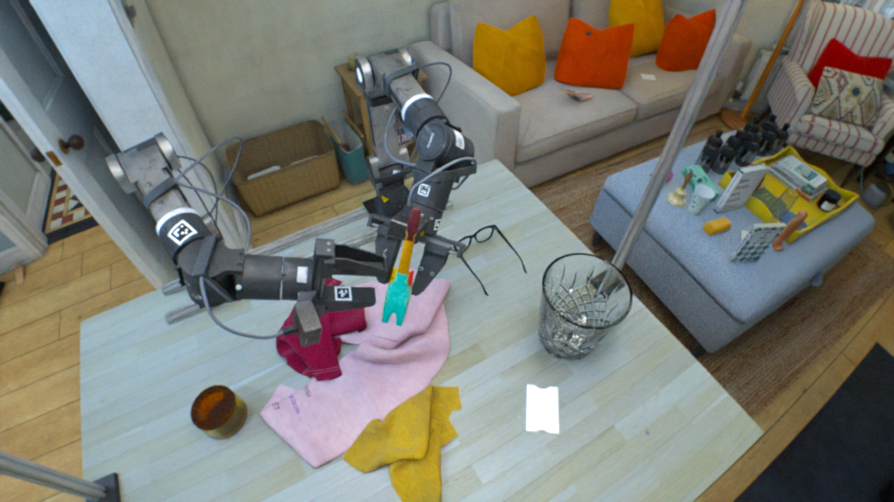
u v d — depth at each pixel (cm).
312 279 52.5
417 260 100.2
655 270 171.5
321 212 230.5
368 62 70.9
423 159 58.9
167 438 71.7
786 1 245.9
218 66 198.0
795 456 143.8
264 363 82.4
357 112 258.4
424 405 75.0
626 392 78.9
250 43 198.6
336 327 85.0
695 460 70.1
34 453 141.1
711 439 72.4
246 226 223.4
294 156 250.2
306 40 212.2
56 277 198.7
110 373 79.4
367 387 77.9
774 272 144.1
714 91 265.8
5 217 184.4
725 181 171.9
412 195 53.9
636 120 245.2
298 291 51.8
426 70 230.2
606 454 71.4
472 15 219.6
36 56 115.1
